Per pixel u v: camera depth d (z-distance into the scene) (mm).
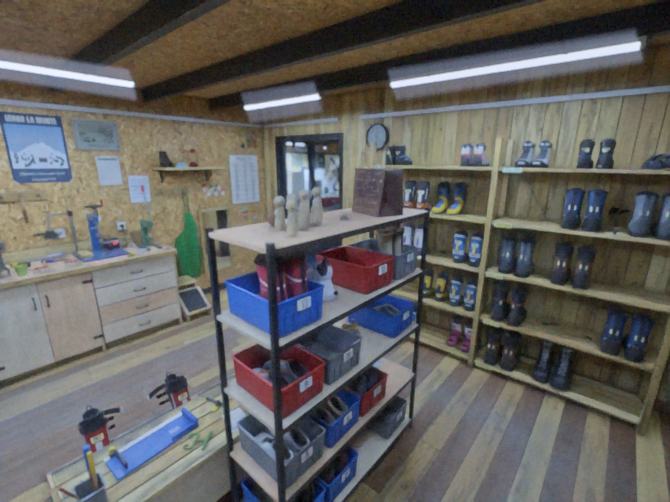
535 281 2595
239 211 4890
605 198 2273
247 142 4790
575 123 2551
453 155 3199
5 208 3022
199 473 1613
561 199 2703
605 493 1913
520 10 1709
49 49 2374
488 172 3024
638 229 2167
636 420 2348
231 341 3481
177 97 3967
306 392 1431
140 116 3691
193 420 1760
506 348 2860
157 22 1616
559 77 2561
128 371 2979
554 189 2721
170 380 2260
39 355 2878
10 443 2221
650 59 2229
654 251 2399
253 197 5018
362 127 3805
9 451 2160
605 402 2521
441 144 3253
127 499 1398
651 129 2289
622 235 2233
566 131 2596
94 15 1803
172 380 2171
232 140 4606
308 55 2058
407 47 2281
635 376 2612
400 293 3451
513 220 2770
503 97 2831
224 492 1757
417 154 3435
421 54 2394
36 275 2769
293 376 1485
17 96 2955
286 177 5002
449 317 3558
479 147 2682
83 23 1911
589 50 1799
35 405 2563
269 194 5139
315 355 1569
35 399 2626
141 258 3337
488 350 2951
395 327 1964
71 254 3380
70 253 3412
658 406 2549
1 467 2048
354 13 1757
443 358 3208
